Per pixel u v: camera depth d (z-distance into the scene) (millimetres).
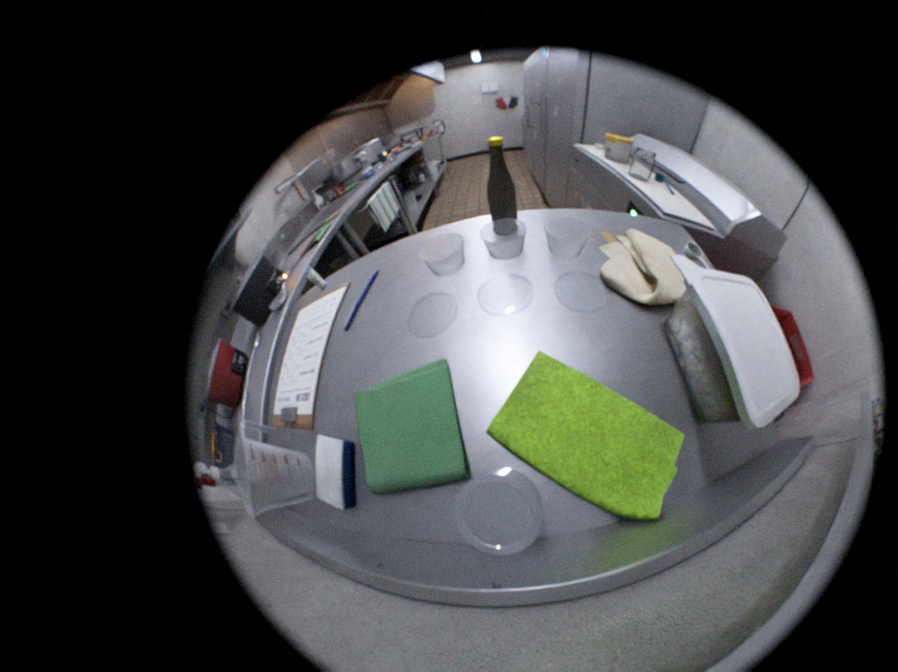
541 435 234
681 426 242
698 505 176
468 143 2007
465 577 132
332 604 56
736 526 118
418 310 283
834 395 216
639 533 168
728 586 61
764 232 277
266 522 99
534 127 926
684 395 252
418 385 245
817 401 320
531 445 227
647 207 408
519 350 265
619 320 277
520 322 275
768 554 59
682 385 255
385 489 208
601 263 304
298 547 102
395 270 310
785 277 401
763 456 207
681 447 235
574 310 280
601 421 240
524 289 289
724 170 350
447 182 1947
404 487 211
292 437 233
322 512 205
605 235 325
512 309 280
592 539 183
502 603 111
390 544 185
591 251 312
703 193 353
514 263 303
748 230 308
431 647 56
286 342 287
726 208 311
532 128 985
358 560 126
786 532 62
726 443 234
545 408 244
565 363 261
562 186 992
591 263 304
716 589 66
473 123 1519
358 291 303
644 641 52
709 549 116
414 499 221
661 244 317
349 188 586
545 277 295
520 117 1498
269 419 239
